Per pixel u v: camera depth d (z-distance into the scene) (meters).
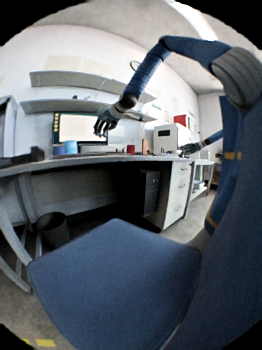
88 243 0.339
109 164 1.104
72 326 0.058
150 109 1.419
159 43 0.165
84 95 0.844
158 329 0.069
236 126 0.176
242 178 0.135
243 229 0.085
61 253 0.262
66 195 0.966
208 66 0.095
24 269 0.387
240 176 0.152
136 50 0.879
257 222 0.060
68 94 0.741
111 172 1.221
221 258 0.112
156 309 0.118
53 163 0.313
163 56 0.220
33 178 0.729
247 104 0.086
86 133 0.865
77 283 0.177
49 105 0.589
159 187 0.910
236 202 0.141
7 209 0.616
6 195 0.600
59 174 0.882
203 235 0.380
